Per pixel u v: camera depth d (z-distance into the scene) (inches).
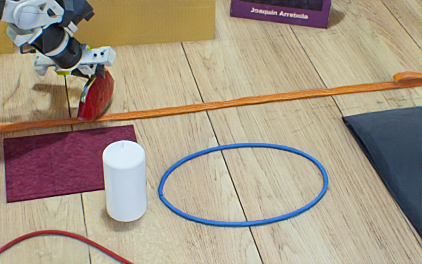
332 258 48.59
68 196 52.22
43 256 47.87
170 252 48.51
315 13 70.24
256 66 65.73
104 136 57.22
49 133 57.27
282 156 56.37
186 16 66.85
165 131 58.21
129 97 61.52
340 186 53.99
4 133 57.34
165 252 48.50
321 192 52.98
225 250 48.81
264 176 54.55
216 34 69.67
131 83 63.07
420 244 49.89
